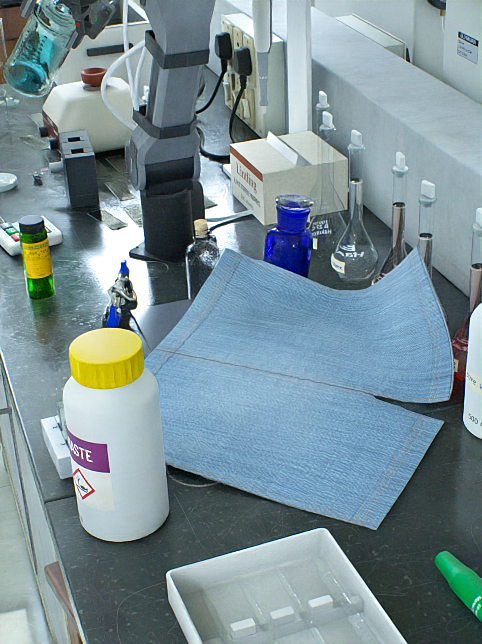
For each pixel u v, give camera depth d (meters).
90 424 0.911
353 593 0.894
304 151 1.563
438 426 1.098
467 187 1.277
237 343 1.246
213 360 1.217
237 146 1.591
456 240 1.328
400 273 1.237
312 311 1.305
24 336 1.293
